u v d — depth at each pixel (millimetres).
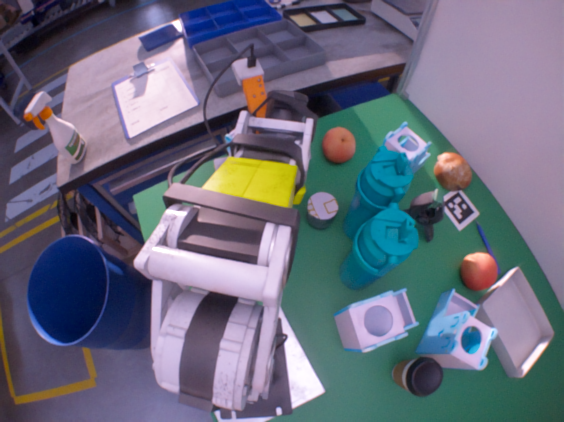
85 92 818
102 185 765
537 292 483
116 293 856
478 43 460
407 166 400
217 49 866
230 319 161
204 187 204
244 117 295
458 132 643
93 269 1161
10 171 1831
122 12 3122
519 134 468
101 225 1204
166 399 1128
